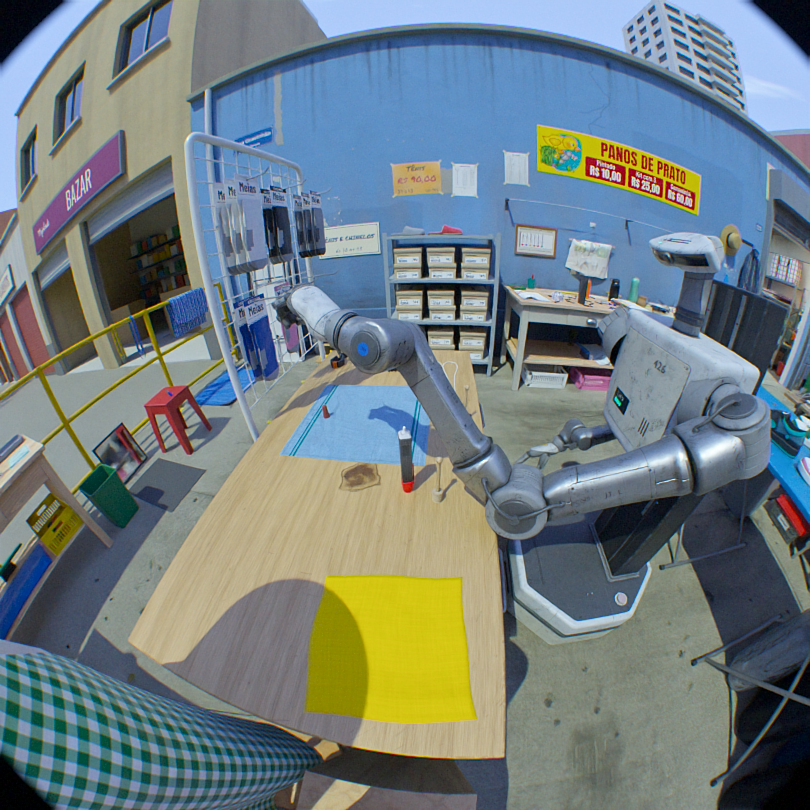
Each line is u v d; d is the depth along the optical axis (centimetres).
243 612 34.3
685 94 90.3
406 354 41.2
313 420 78.5
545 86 135.5
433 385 43.7
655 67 82.6
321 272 261.7
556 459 160.1
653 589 83.8
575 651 72.4
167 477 152.6
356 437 71.5
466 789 19.3
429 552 44.7
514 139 172.3
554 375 226.1
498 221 217.2
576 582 74.8
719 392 28.4
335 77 149.6
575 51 104.0
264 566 41.8
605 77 113.1
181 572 38.3
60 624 53.6
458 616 35.0
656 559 95.1
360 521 50.5
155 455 171.8
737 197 131.3
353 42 125.8
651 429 44.4
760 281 164.5
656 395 42.8
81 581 78.4
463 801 16.5
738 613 56.7
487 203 209.7
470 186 203.2
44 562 59.9
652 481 31.2
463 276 210.8
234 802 10.7
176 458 169.7
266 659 28.6
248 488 57.1
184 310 222.2
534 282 232.3
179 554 41.4
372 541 46.9
